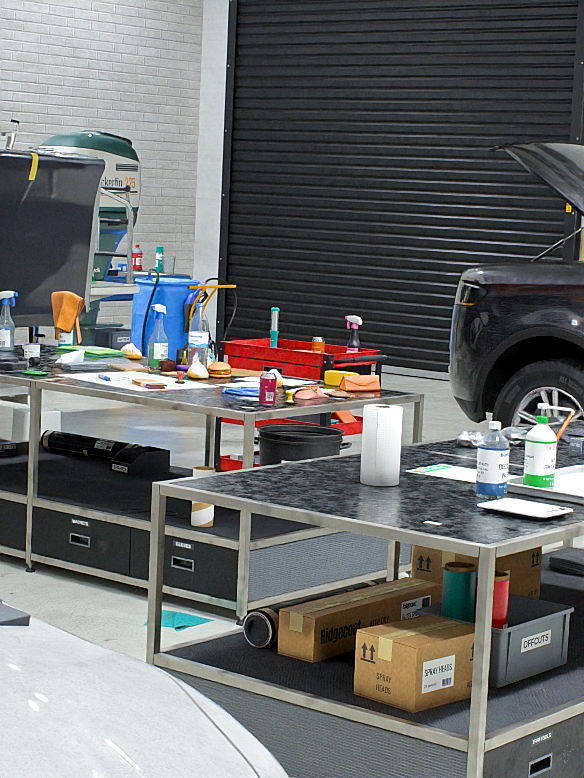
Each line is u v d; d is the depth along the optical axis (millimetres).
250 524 6756
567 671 5143
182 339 13432
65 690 2638
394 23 15854
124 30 16546
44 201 10662
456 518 4746
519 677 5022
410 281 15928
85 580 7417
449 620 4942
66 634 2999
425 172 15741
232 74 17045
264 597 6881
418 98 15744
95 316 12753
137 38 16691
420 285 15851
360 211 16231
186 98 17302
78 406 12918
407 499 5002
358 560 7342
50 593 7161
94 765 2460
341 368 9209
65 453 8711
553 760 4754
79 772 2428
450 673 4759
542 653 5109
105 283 11614
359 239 16247
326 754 4754
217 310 17355
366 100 16115
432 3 15583
